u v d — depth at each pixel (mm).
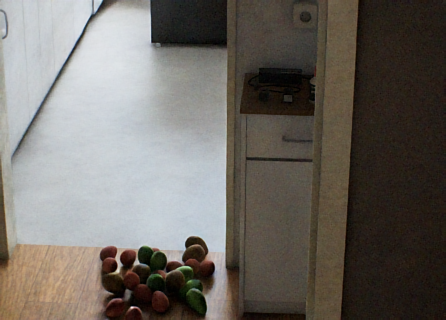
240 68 4115
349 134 1843
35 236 4664
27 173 5211
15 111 5154
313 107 3803
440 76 1806
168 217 4827
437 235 1920
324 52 1847
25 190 5051
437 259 1938
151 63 6559
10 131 5074
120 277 4241
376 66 1807
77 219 4804
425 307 1978
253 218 3962
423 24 1774
